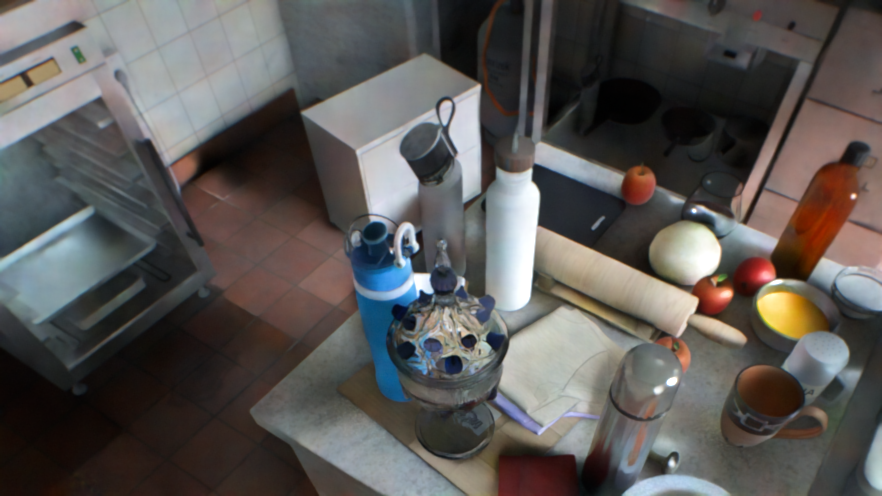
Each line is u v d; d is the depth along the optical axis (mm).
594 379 817
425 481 751
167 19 2028
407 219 2198
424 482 750
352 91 1995
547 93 2100
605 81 2343
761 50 1649
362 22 2151
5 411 1834
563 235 959
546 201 1000
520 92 2313
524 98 2127
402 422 788
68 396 1868
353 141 1858
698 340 880
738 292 911
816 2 1488
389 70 2065
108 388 1887
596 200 1004
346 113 1931
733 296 926
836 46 1501
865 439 800
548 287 904
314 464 893
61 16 1283
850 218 1790
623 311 866
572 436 790
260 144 2534
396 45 2144
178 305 2067
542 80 2051
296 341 2002
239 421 1838
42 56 1311
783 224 1918
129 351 1961
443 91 2009
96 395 1873
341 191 2081
